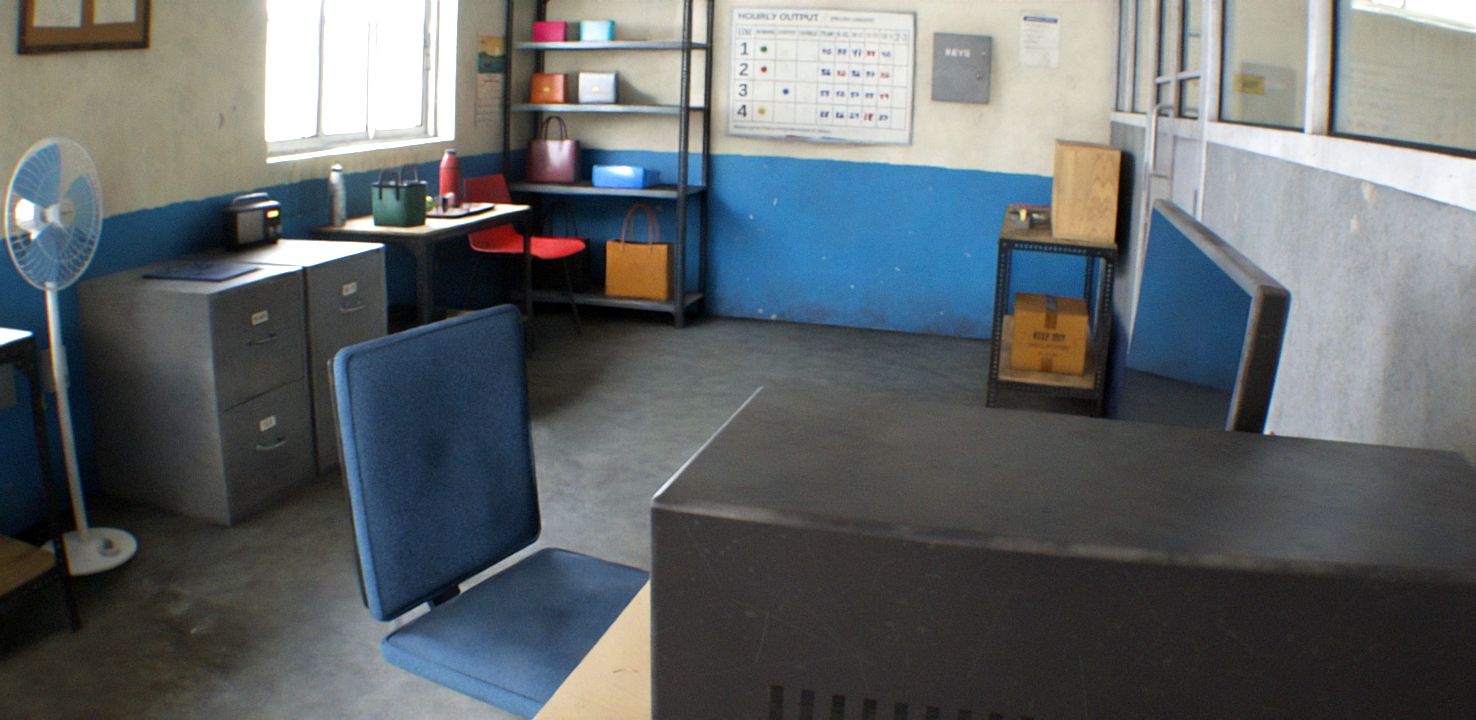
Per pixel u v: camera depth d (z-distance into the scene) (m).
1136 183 3.941
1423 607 0.340
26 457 2.802
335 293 3.473
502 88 5.753
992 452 0.467
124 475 3.096
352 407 1.521
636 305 5.842
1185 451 0.473
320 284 3.382
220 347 2.910
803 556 0.396
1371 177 1.086
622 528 3.206
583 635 1.634
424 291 4.109
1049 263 5.673
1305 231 1.412
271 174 3.939
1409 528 0.378
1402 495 0.415
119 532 2.833
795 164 5.890
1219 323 0.621
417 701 2.205
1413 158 0.941
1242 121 2.000
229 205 3.712
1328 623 0.352
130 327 2.946
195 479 3.005
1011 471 0.444
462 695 2.247
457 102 5.308
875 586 0.391
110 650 2.221
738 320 6.074
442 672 1.514
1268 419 1.566
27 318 2.773
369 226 4.221
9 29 2.511
